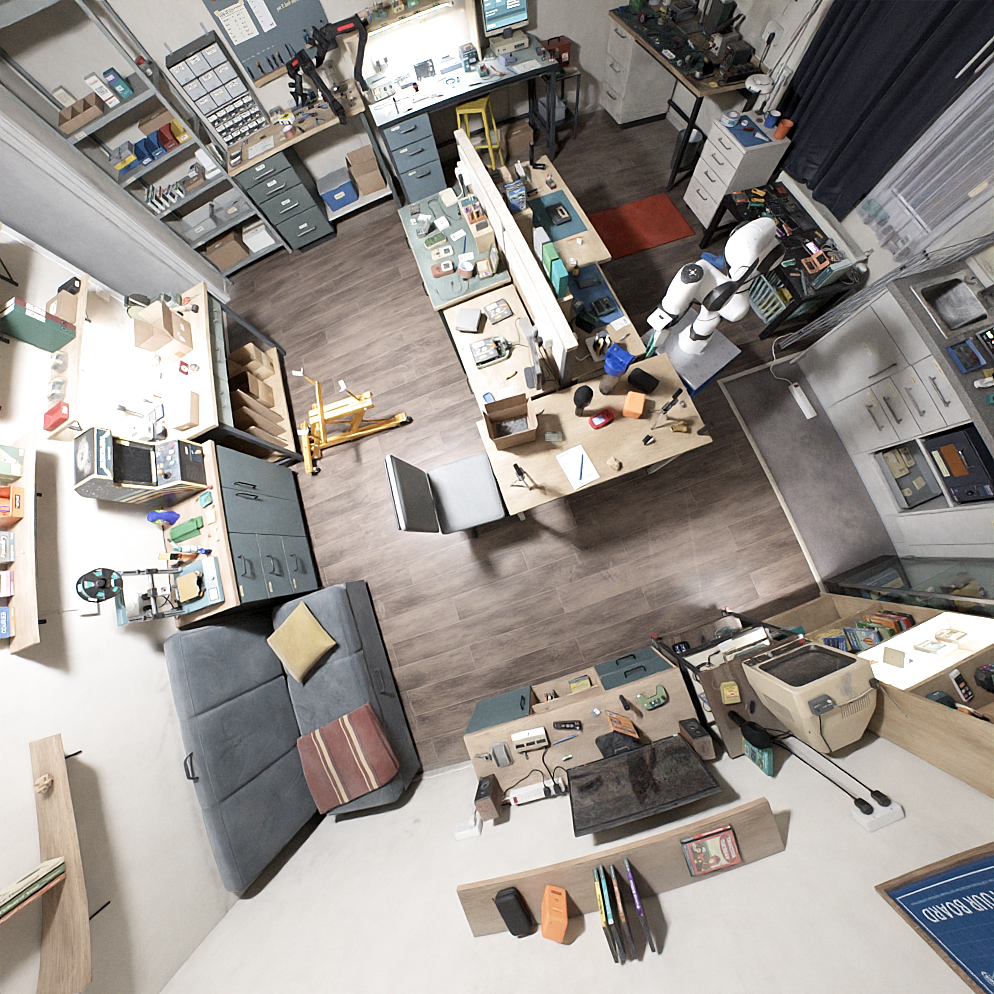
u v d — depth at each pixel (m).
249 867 1.329
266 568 1.893
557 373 1.633
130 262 2.252
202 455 1.755
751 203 1.966
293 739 1.870
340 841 1.634
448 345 2.569
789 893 0.760
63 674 1.104
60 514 1.271
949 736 0.812
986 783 0.733
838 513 2.021
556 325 1.324
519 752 1.581
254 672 1.808
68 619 1.186
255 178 2.152
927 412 1.467
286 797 1.665
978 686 0.913
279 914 1.214
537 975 0.784
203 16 1.553
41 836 0.874
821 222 1.862
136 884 1.040
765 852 0.886
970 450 1.342
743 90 1.912
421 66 2.037
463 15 1.914
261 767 1.616
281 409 2.516
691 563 2.099
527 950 0.863
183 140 1.853
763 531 2.070
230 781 1.438
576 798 1.274
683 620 2.052
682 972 0.684
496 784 1.534
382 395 2.573
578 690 1.924
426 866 1.320
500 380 1.652
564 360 1.397
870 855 0.755
